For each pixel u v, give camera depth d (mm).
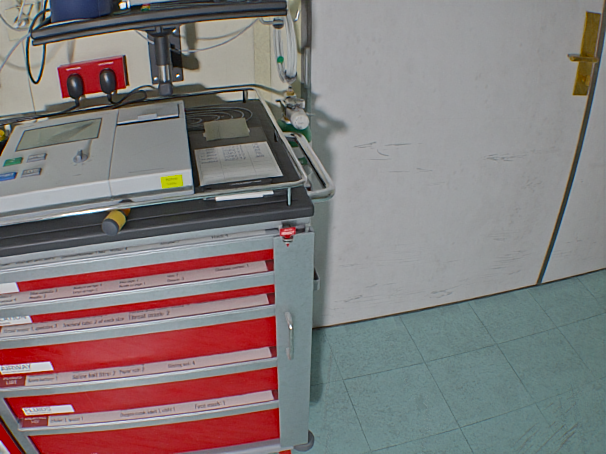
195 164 986
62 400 1047
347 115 1413
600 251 2034
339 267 1721
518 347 1755
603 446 1358
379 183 1566
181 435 1199
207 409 1120
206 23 1181
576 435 1410
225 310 959
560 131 1607
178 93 1268
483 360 1714
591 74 1492
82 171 846
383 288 1824
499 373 1660
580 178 1753
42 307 858
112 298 882
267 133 1118
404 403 1578
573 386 1581
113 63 1146
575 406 1508
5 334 885
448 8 1284
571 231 1906
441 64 1380
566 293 1990
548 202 1781
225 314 960
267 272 925
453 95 1445
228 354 1064
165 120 995
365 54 1320
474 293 1962
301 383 1116
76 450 1162
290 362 1066
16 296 859
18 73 1126
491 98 1477
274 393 1161
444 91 1432
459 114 1487
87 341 964
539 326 1839
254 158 1004
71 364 990
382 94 1398
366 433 1488
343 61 1319
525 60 1423
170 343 1013
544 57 1428
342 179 1529
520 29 1358
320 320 1844
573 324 1835
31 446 1105
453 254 1811
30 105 1182
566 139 1632
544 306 1931
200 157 1011
